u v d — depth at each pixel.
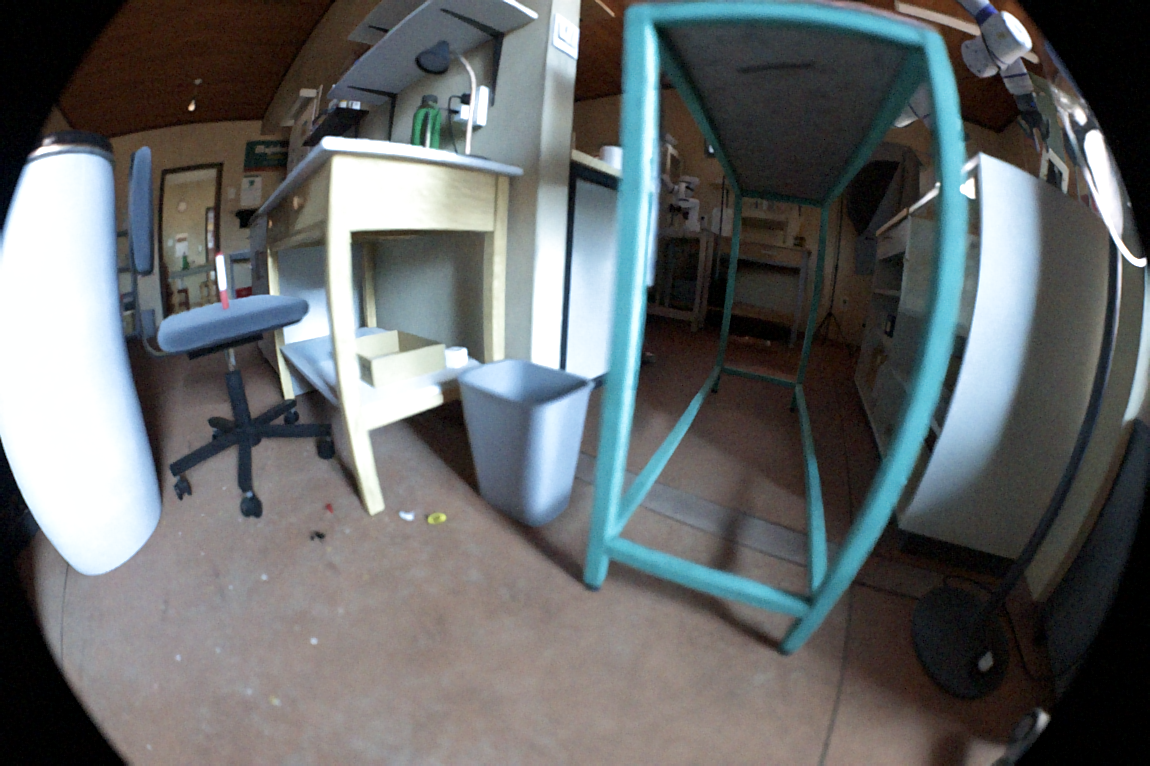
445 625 0.506
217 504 0.628
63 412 0.199
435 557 0.653
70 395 0.220
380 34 0.910
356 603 0.508
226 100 2.015
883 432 1.035
